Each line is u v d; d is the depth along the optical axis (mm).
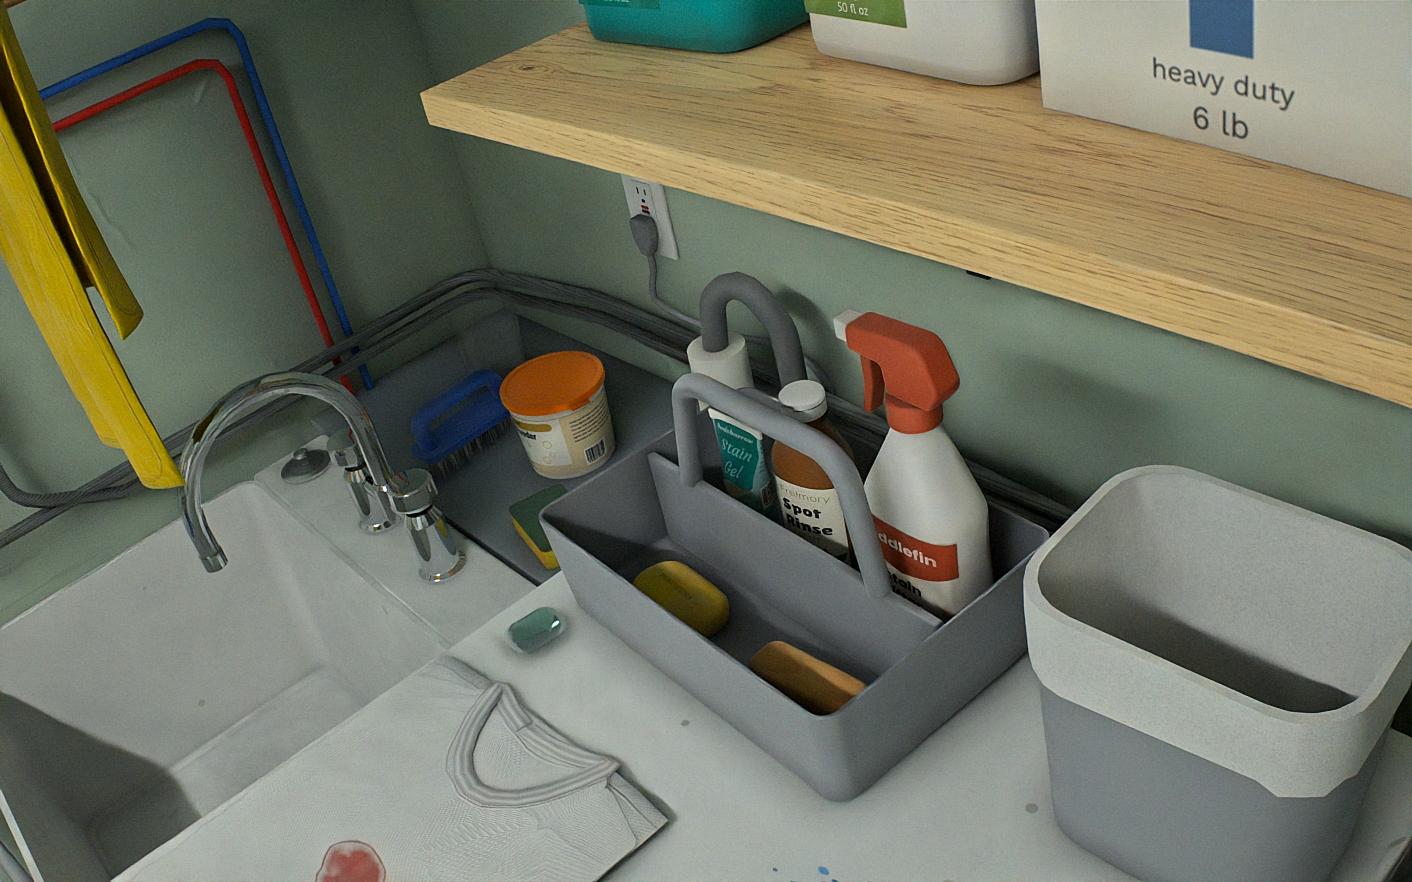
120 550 1521
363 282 1639
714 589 988
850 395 1278
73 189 841
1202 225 484
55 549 1460
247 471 1611
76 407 1426
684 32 785
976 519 828
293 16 1450
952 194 549
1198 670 778
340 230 1591
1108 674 628
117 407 928
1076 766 702
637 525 1066
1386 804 724
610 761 886
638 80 769
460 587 1285
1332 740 550
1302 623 697
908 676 799
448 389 1456
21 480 1405
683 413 944
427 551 1277
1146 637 787
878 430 1202
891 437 826
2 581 1424
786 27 787
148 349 1466
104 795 1520
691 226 1337
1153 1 527
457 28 1494
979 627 835
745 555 987
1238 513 697
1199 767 617
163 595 1510
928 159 585
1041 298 1007
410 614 1264
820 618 938
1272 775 576
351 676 1624
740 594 1015
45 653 1423
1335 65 470
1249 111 515
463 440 1455
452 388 1456
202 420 1151
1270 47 491
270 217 1520
